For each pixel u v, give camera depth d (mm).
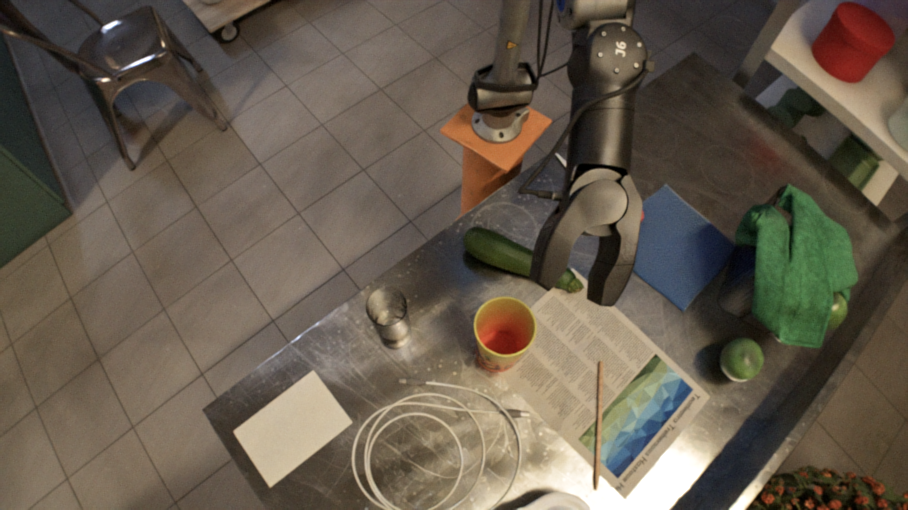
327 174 1962
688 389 750
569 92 2162
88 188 1926
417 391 744
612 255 496
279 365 753
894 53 958
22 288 1737
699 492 689
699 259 839
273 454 699
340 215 1889
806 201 740
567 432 723
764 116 981
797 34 955
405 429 721
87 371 1619
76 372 1615
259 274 1786
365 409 731
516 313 700
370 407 732
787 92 1359
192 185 1935
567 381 753
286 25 2314
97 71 1514
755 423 729
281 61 2212
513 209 871
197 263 1798
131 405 1580
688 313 801
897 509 962
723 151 938
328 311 1737
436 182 1955
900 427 1590
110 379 1612
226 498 1477
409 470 698
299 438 709
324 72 2184
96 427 1542
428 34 2292
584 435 721
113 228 1851
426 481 692
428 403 734
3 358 1621
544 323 789
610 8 473
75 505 1434
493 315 717
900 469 1529
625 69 467
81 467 1487
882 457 1548
